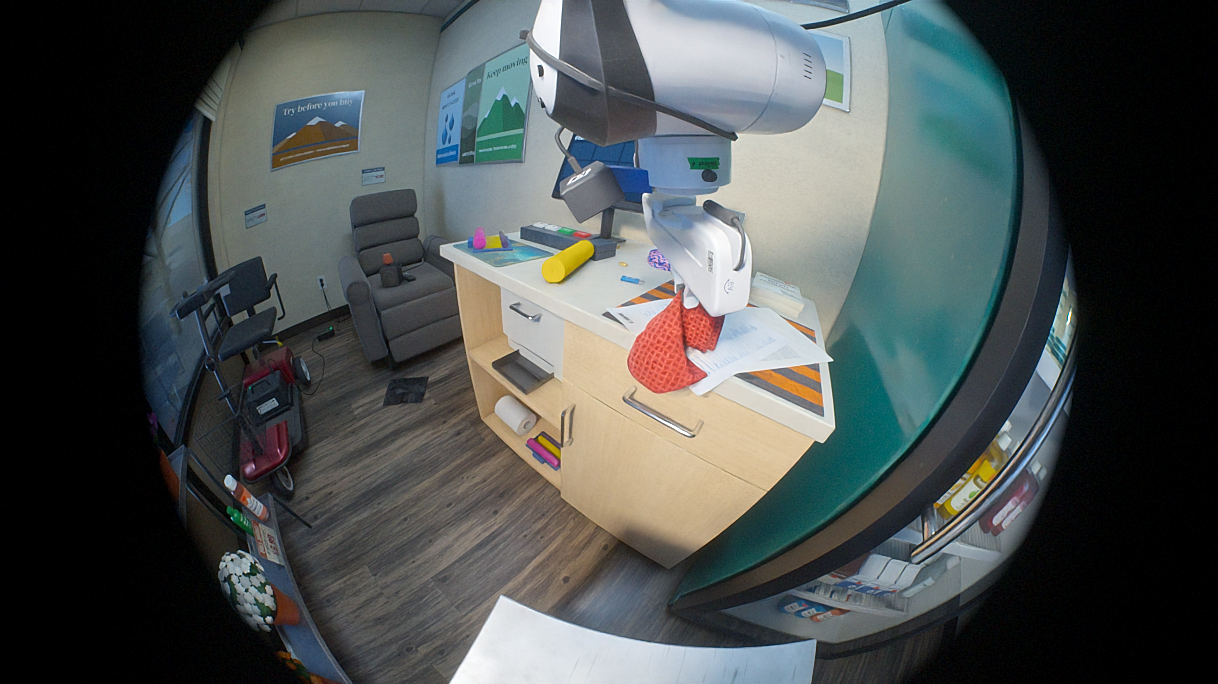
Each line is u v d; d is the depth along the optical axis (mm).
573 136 839
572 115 103
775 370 354
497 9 879
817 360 391
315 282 1474
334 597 290
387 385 1289
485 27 987
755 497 388
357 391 1181
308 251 1333
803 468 426
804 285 716
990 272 77
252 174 607
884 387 263
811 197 612
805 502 334
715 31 66
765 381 329
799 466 452
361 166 1449
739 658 123
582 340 505
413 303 1310
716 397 378
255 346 675
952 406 111
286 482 529
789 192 647
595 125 105
